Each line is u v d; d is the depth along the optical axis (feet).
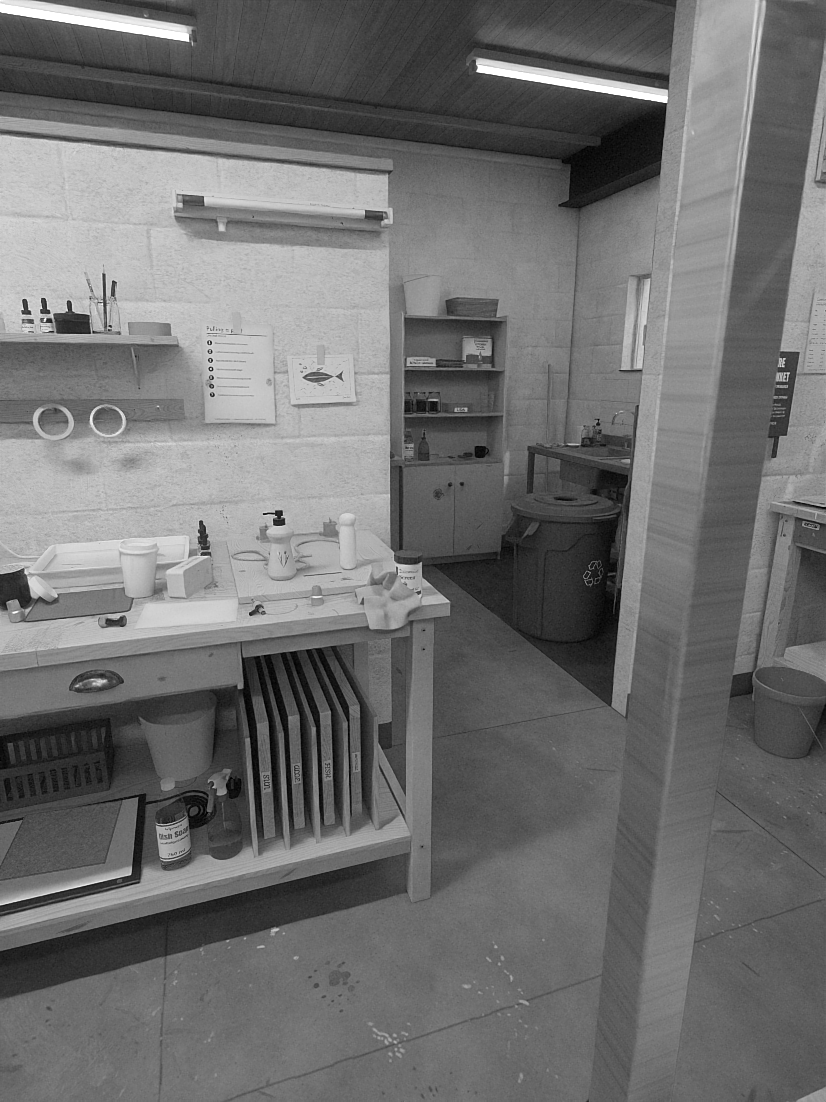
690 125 1.270
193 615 4.691
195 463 6.508
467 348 15.229
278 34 9.595
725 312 1.234
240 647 4.652
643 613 1.530
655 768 1.534
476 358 15.317
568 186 15.522
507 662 10.543
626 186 13.857
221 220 5.922
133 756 6.694
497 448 15.859
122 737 6.971
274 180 6.104
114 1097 4.208
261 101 11.615
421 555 5.001
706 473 1.315
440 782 7.452
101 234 5.761
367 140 13.686
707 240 1.253
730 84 1.173
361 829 5.638
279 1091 4.247
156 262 5.966
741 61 1.146
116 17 8.904
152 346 6.067
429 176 14.433
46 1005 4.816
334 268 6.479
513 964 5.164
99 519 6.353
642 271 13.839
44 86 11.379
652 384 7.795
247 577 5.371
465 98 11.812
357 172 6.335
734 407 1.295
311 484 6.949
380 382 6.918
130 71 10.797
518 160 14.820
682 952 1.682
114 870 5.113
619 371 14.847
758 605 9.122
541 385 16.600
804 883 5.996
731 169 1.186
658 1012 1.713
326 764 5.528
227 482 6.652
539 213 15.448
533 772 7.645
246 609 4.823
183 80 11.091
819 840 6.549
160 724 6.031
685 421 1.348
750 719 8.834
